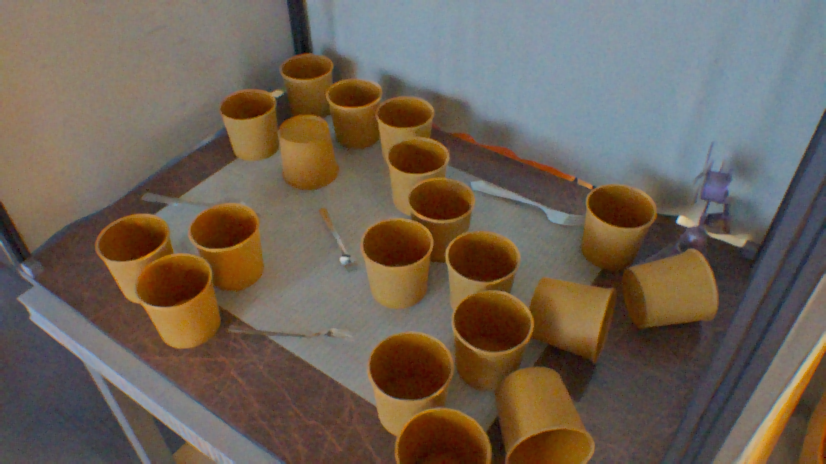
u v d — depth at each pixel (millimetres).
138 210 1014
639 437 729
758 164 867
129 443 1665
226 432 745
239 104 1106
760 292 244
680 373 788
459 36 1026
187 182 1061
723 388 288
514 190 1034
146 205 1022
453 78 1076
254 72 1185
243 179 1063
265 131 1067
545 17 923
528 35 955
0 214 866
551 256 930
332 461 715
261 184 1054
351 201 1021
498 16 963
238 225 915
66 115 908
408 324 847
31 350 1877
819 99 771
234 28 1100
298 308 869
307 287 895
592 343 752
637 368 794
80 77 904
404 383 774
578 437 698
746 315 253
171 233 976
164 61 1020
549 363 801
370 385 783
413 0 1040
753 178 882
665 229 965
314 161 1013
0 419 1719
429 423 675
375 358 723
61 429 1696
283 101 1226
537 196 1023
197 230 880
